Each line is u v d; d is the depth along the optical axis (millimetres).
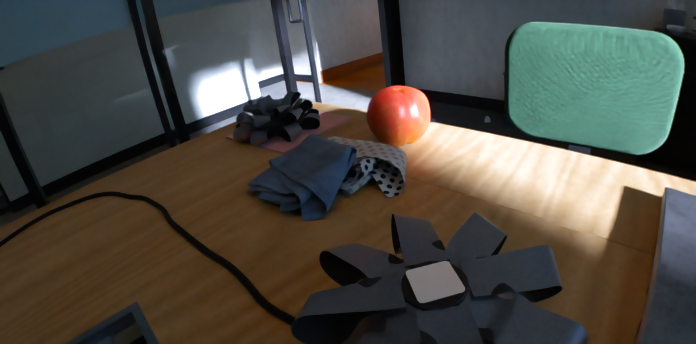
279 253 286
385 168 376
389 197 341
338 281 204
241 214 349
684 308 143
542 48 707
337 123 550
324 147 380
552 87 738
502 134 2152
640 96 607
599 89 662
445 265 169
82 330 218
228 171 448
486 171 360
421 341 137
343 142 424
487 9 2243
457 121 2451
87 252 314
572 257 227
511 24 2167
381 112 411
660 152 1454
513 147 401
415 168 388
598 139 727
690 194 230
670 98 565
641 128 638
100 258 303
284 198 344
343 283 202
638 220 243
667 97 568
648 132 632
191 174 456
